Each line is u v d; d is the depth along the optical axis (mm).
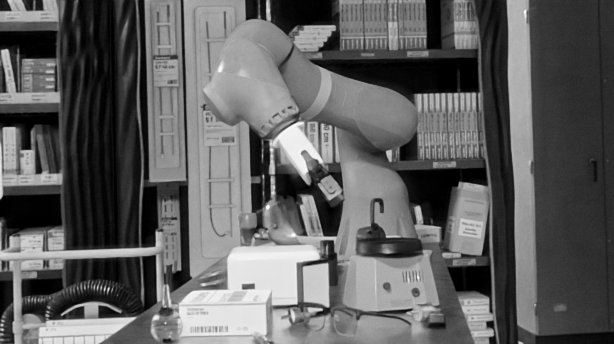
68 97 4086
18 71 4121
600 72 5577
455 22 4384
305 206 4312
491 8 4304
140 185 4126
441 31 4614
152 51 4246
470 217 4347
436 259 2667
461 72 4993
